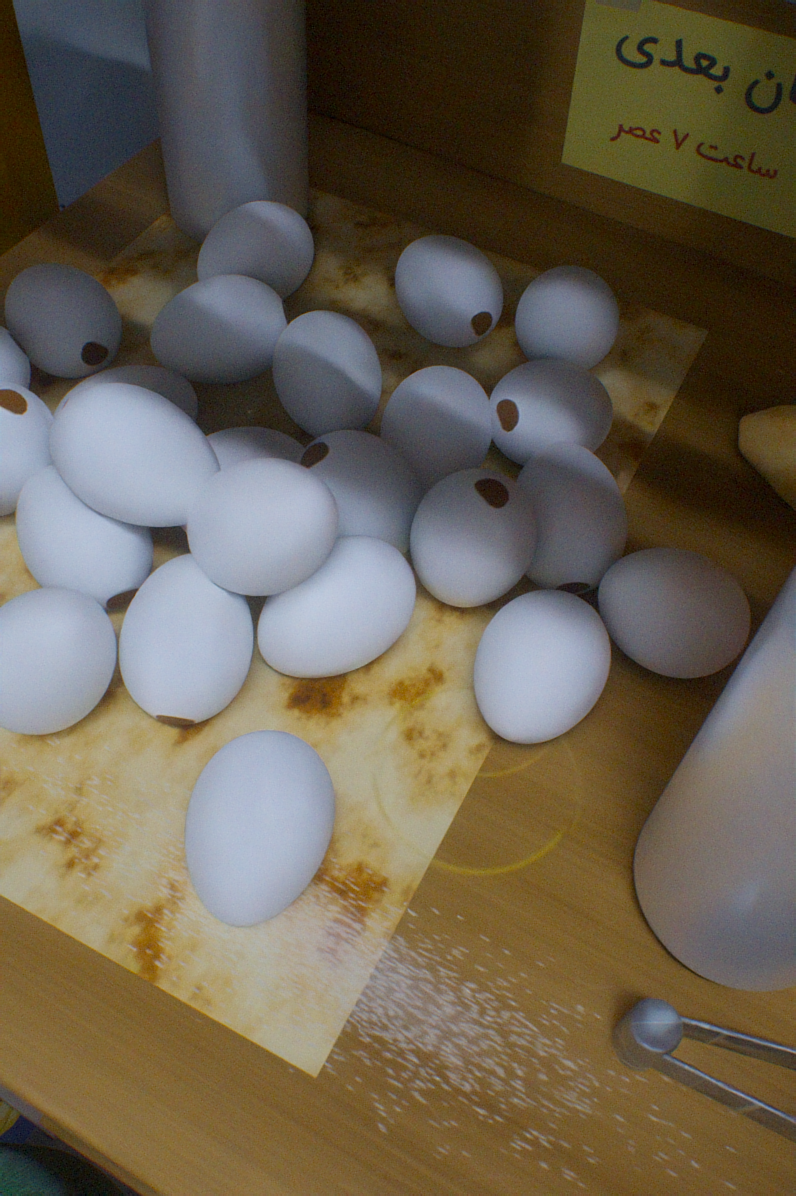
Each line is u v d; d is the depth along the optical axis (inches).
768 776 9.11
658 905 12.03
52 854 12.88
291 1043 11.77
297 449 15.31
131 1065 11.55
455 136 21.36
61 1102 11.30
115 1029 11.76
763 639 9.07
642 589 13.50
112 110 28.19
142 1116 11.27
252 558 12.46
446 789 13.67
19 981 12.00
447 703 14.40
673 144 19.19
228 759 12.03
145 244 19.75
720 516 16.63
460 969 12.36
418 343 18.56
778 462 16.67
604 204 20.78
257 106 17.22
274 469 12.53
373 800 13.52
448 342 17.84
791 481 16.51
